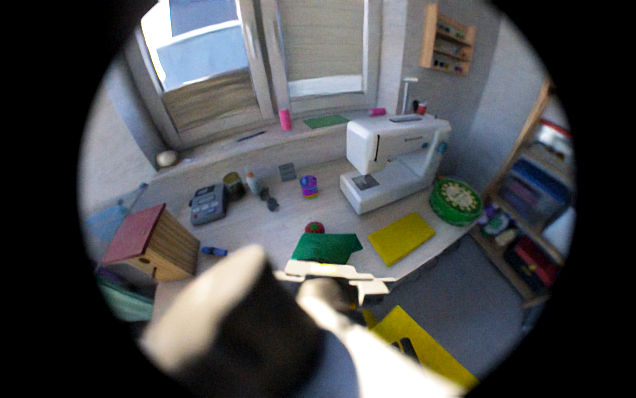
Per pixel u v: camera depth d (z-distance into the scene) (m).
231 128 0.646
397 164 0.580
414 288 0.886
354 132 0.382
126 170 0.400
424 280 0.915
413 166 0.530
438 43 0.505
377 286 0.148
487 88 0.834
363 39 0.592
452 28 0.494
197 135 0.592
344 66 0.665
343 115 0.770
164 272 0.290
